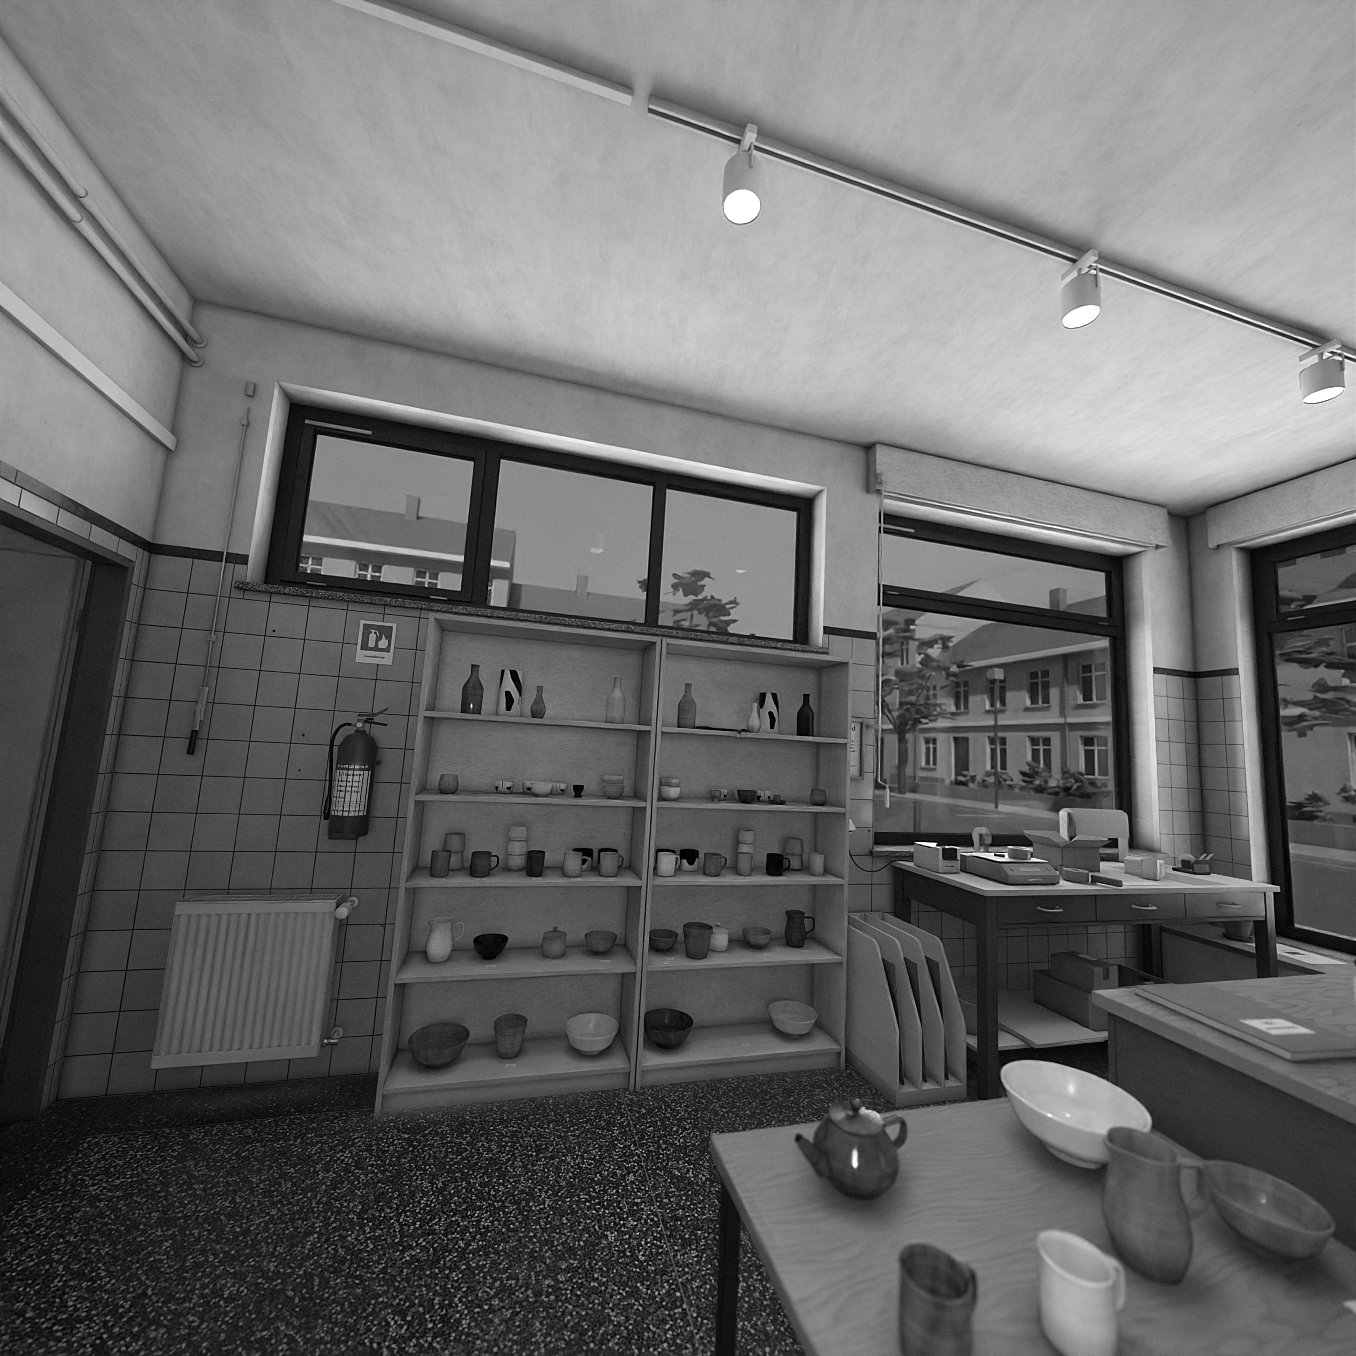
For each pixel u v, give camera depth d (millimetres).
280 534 2691
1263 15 1398
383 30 1527
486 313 2522
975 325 2433
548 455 3075
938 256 2112
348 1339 1366
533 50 1552
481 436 2978
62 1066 2162
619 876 2573
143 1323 1376
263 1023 2240
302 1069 2363
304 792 2464
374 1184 1839
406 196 1994
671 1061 2477
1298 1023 1187
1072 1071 1201
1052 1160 1067
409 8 1478
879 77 1569
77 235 1898
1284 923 3546
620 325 2548
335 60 1601
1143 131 1665
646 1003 2749
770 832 3007
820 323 2470
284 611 2513
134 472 2264
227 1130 2045
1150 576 3959
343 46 1568
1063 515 3686
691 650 2820
